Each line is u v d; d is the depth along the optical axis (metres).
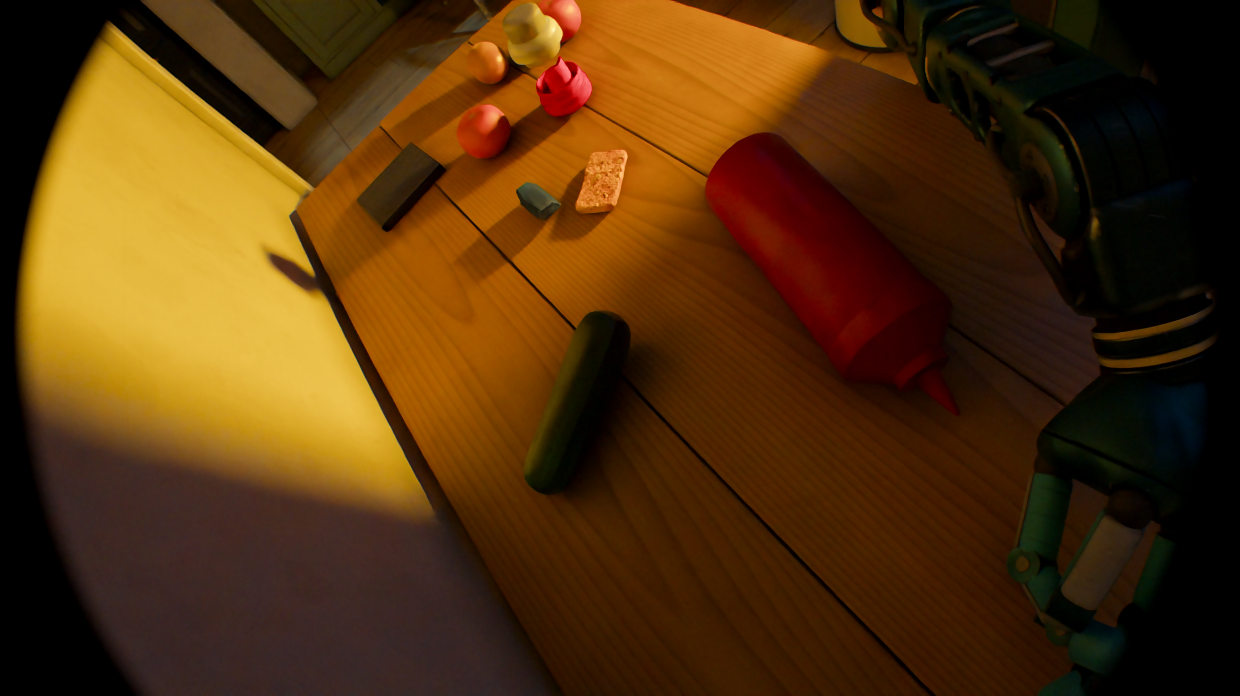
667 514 0.371
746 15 1.728
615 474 0.398
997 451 0.306
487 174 0.614
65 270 0.275
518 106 0.648
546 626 0.370
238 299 0.452
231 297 0.444
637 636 0.344
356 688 0.240
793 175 0.357
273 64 2.564
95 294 0.289
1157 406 0.177
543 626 0.371
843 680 0.289
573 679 0.347
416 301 0.569
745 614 0.325
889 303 0.292
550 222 0.539
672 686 0.323
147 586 0.189
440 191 0.638
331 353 0.534
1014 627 0.265
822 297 0.321
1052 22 0.443
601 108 0.584
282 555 0.272
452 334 0.527
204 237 0.484
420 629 0.316
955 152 0.398
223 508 0.262
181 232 0.450
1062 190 0.198
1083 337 0.310
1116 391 0.194
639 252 0.478
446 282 0.562
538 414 0.447
